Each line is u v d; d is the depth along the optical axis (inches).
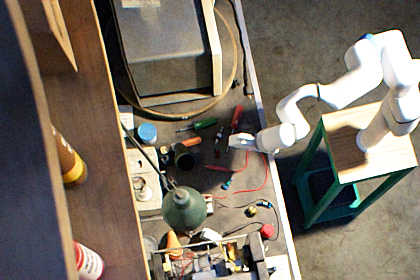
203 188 64.69
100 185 25.25
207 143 65.78
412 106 54.79
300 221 101.97
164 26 55.38
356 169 70.64
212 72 58.65
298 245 101.06
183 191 45.90
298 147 104.70
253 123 66.75
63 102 25.84
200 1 55.76
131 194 25.29
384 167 71.00
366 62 47.28
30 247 11.21
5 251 11.15
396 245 102.61
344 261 101.20
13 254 11.15
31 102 11.78
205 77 60.45
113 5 57.38
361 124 71.86
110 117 25.90
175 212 47.84
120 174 25.43
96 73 26.24
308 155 84.44
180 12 55.78
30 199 11.39
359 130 71.68
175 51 55.01
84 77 26.15
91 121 25.78
